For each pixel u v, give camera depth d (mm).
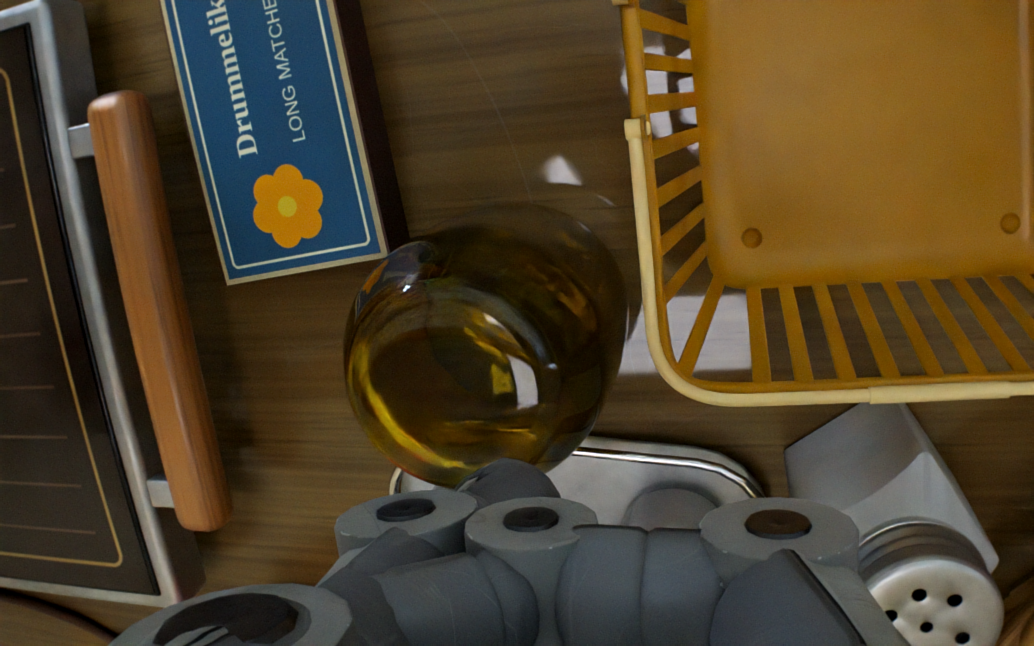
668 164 268
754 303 248
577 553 88
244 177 281
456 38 272
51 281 293
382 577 83
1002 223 247
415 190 290
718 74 252
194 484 300
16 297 300
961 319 259
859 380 195
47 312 298
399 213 289
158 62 299
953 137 242
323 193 276
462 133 281
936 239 251
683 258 275
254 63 269
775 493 291
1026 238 244
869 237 256
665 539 86
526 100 272
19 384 312
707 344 282
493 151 280
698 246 273
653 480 294
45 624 406
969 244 249
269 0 261
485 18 268
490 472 121
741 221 264
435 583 83
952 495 212
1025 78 231
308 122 270
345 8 264
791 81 249
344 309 309
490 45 270
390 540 91
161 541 320
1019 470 268
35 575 342
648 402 292
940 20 233
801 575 73
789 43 246
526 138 276
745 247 266
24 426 317
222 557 359
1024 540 274
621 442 293
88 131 276
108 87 307
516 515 95
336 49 262
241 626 65
